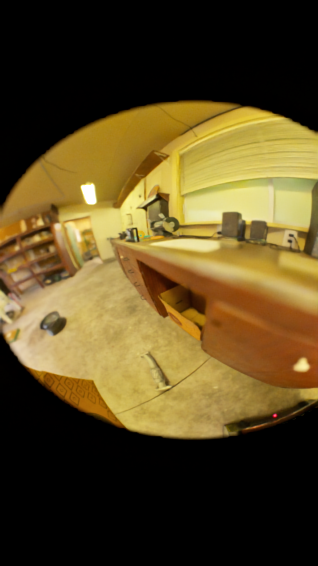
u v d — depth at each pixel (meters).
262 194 0.444
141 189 1.174
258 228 0.394
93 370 0.232
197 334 0.612
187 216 0.977
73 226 2.464
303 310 0.087
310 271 0.123
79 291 1.216
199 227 0.855
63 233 1.454
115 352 0.474
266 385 0.204
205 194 0.713
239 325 0.191
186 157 0.499
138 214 1.572
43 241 0.844
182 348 0.615
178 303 0.925
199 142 0.305
